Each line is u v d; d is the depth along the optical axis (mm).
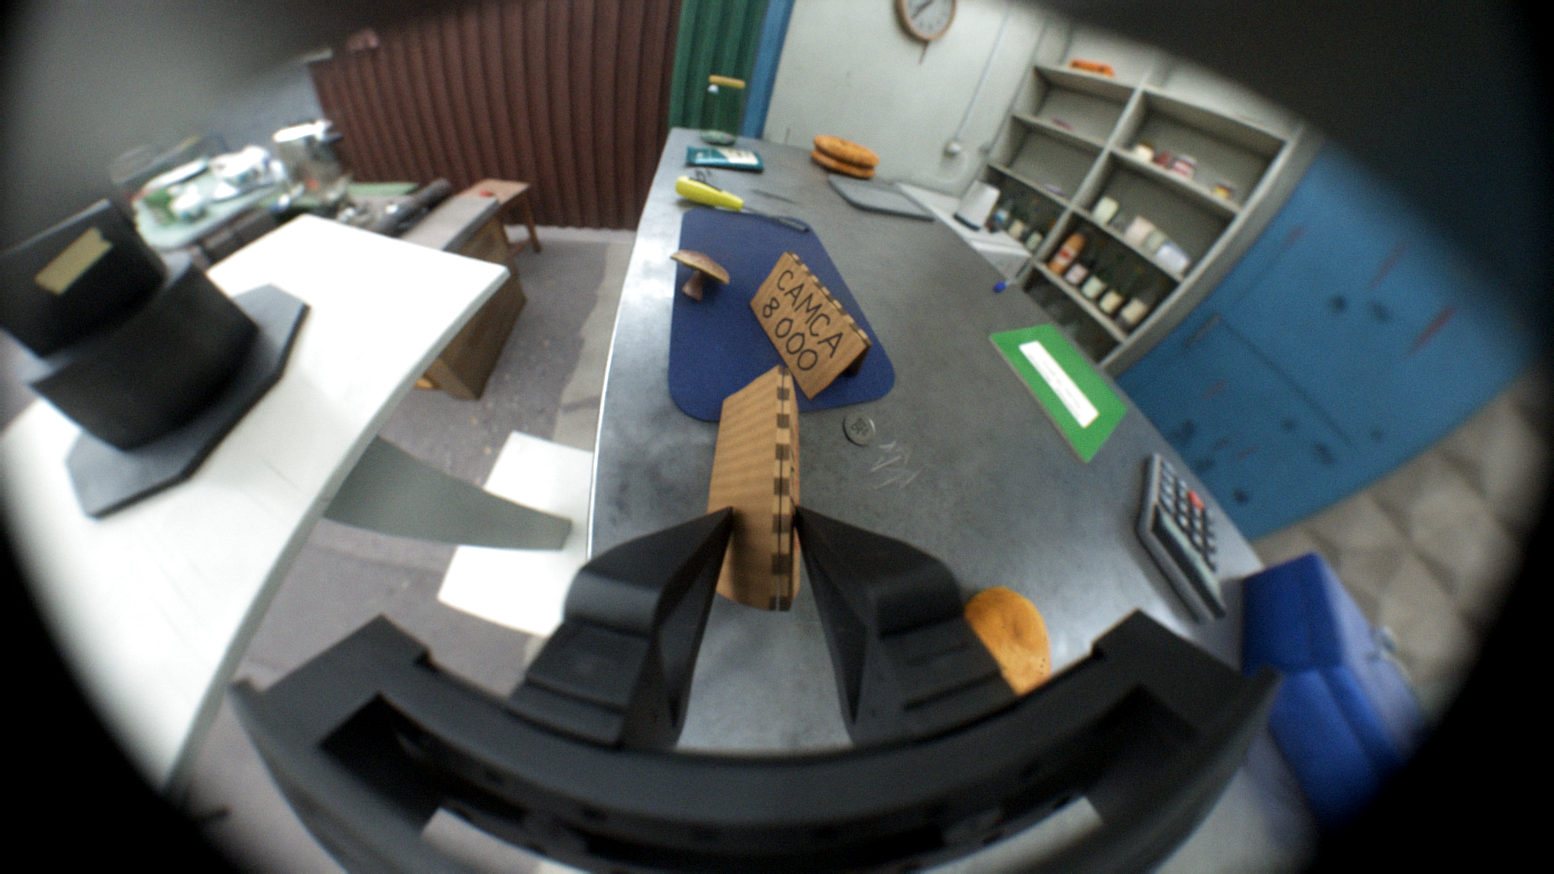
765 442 107
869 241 414
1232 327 382
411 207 585
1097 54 855
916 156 1283
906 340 252
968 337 277
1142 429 190
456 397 684
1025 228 1299
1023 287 1281
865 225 463
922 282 353
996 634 55
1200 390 451
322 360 79
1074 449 165
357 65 593
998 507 128
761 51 823
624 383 157
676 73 1252
